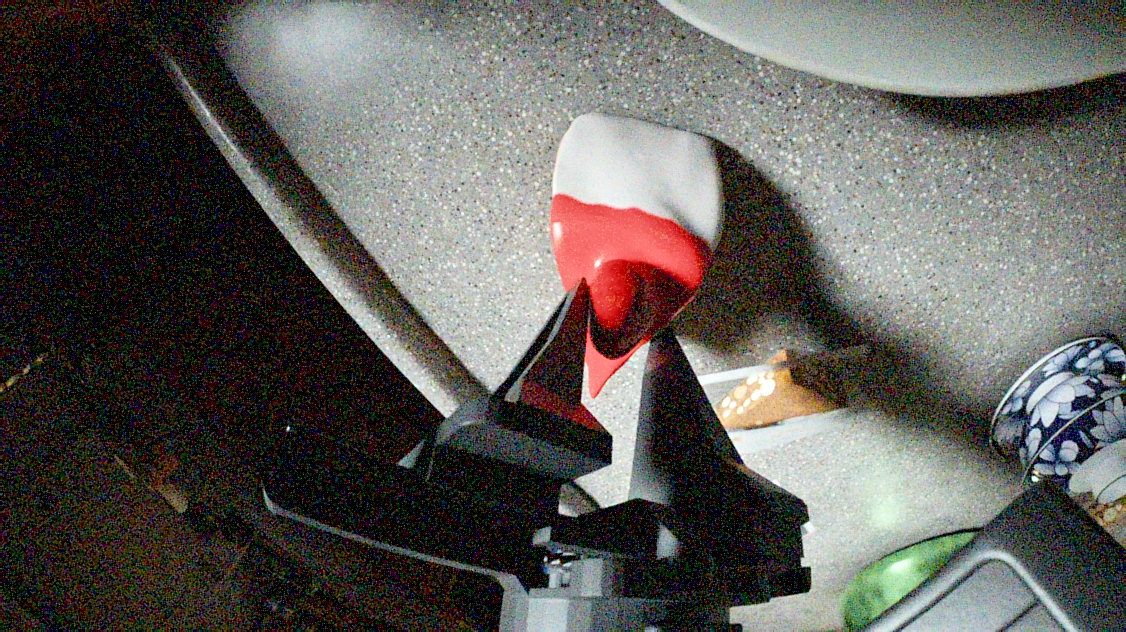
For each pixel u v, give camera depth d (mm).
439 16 167
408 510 80
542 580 84
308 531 800
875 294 189
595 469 81
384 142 211
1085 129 107
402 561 964
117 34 695
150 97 993
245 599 1133
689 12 97
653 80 165
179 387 697
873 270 183
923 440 230
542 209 213
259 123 219
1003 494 237
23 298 584
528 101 183
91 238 773
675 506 129
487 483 81
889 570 282
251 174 217
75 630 640
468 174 211
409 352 268
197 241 1057
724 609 79
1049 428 146
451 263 245
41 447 772
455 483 77
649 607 71
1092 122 104
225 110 202
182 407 679
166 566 957
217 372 781
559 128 188
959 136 135
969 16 89
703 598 73
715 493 118
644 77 166
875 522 287
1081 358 155
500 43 170
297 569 933
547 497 87
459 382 290
